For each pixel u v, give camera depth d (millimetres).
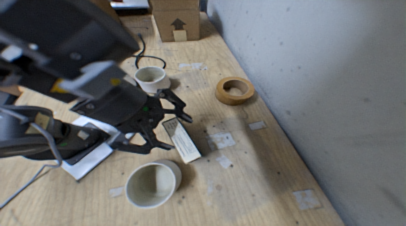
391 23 145
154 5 400
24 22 77
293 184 274
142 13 648
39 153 220
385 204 190
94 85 86
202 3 659
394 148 167
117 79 97
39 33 84
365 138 192
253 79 440
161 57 484
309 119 274
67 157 267
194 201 253
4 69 100
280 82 326
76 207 243
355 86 188
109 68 91
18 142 162
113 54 111
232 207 250
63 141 224
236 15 440
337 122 223
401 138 159
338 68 202
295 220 242
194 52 506
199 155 219
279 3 272
